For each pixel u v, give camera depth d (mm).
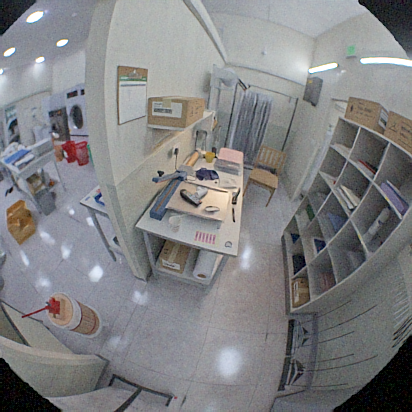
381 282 461
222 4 1345
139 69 526
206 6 1496
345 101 1252
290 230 1969
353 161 876
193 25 744
